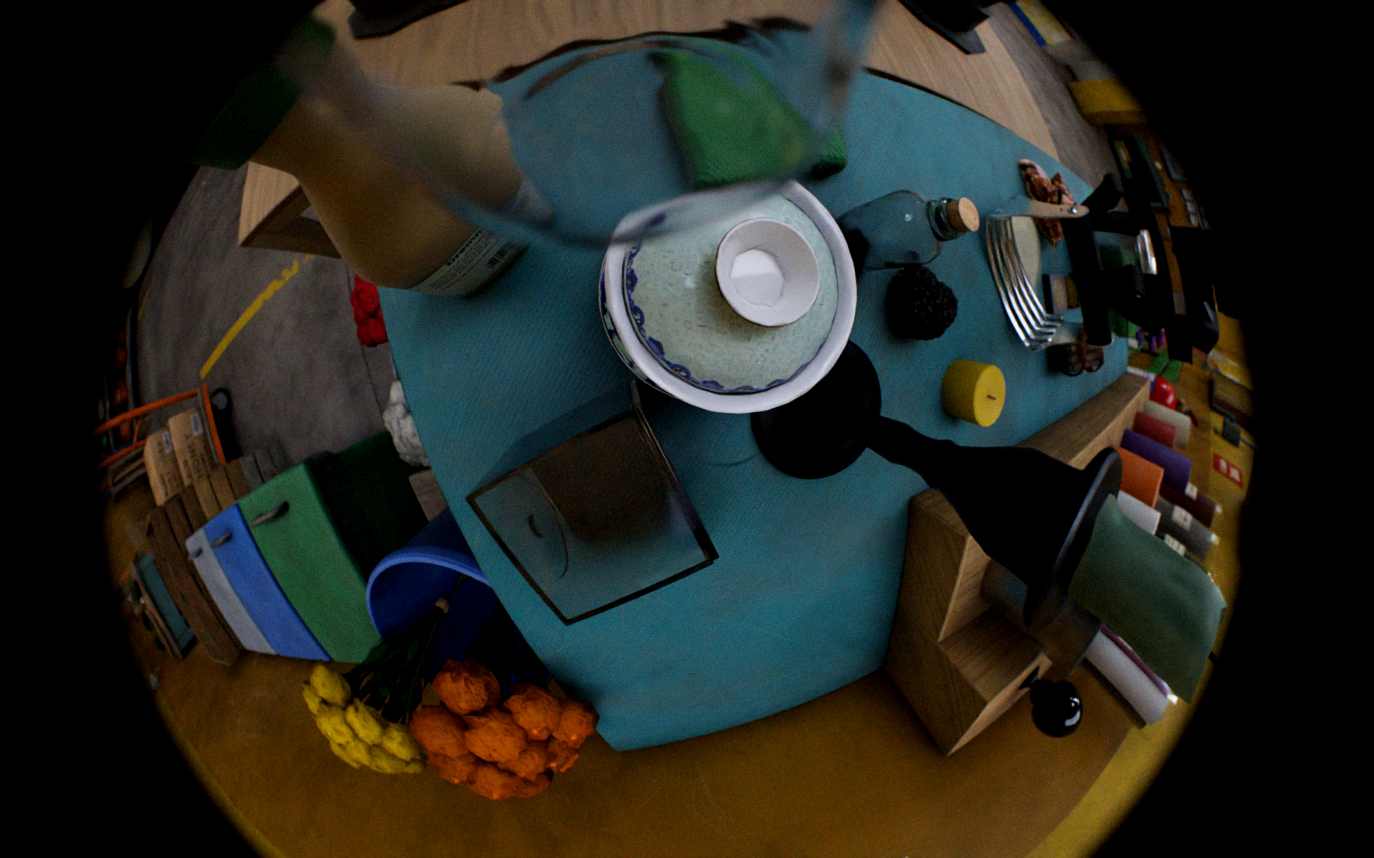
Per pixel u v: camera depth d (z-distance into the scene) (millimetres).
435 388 183
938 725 220
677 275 113
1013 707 205
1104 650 87
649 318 122
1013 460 77
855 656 318
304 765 196
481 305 173
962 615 226
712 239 107
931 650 241
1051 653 130
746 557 249
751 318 105
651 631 260
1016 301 218
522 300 177
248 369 686
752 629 275
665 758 311
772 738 307
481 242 120
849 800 208
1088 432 223
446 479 201
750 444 222
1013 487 74
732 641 276
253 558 329
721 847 196
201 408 495
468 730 173
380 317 331
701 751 312
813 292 105
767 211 108
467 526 212
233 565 321
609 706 287
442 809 226
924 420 237
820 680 322
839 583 274
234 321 598
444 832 193
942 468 111
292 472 312
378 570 285
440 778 272
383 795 216
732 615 266
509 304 176
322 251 262
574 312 183
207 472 522
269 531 325
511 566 226
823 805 213
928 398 232
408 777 261
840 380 193
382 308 161
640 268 116
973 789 151
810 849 171
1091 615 104
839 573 270
